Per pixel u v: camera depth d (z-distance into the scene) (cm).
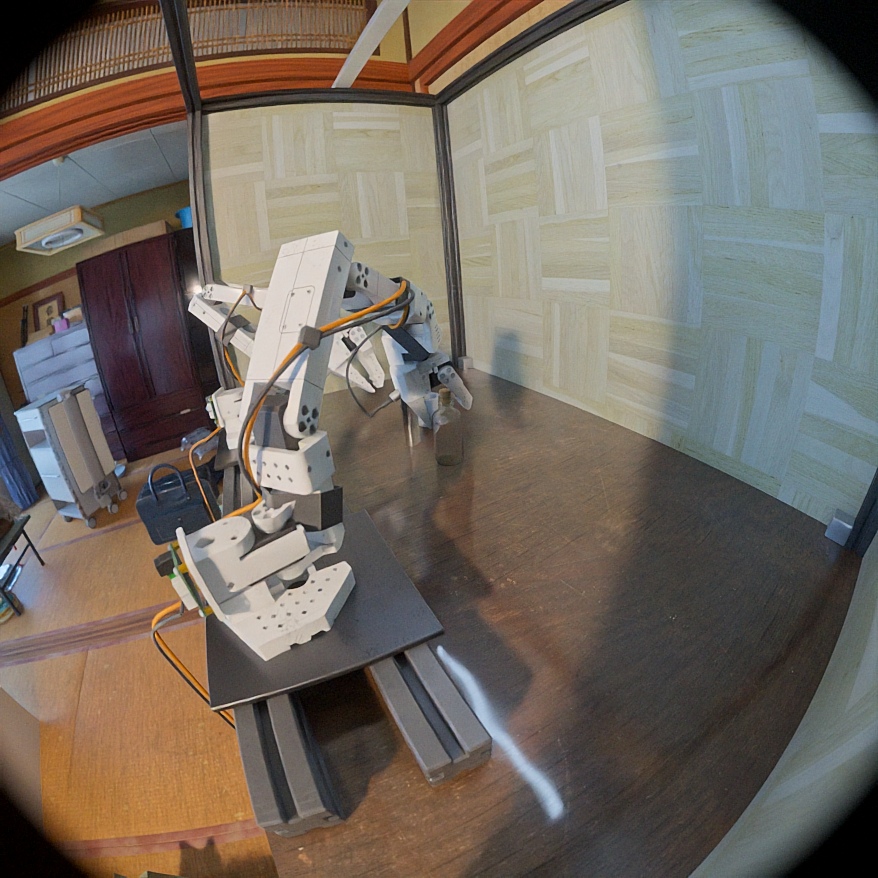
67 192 156.2
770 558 27.3
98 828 39.6
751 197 27.2
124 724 74.3
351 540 31.1
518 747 18.0
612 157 41.6
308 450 22.1
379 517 41.7
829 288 23.1
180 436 284.7
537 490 43.9
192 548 19.3
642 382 52.0
